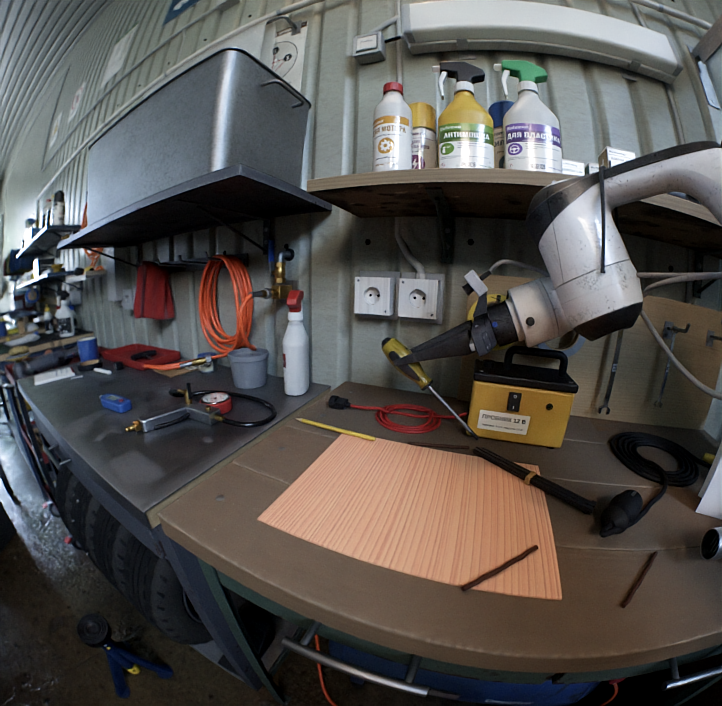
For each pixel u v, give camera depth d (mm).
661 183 171
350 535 288
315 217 708
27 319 1359
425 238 625
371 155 619
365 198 485
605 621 152
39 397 574
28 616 447
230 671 596
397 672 481
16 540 756
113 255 1017
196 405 575
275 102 498
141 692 427
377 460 428
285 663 681
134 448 441
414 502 339
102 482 362
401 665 485
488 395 467
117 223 656
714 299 386
